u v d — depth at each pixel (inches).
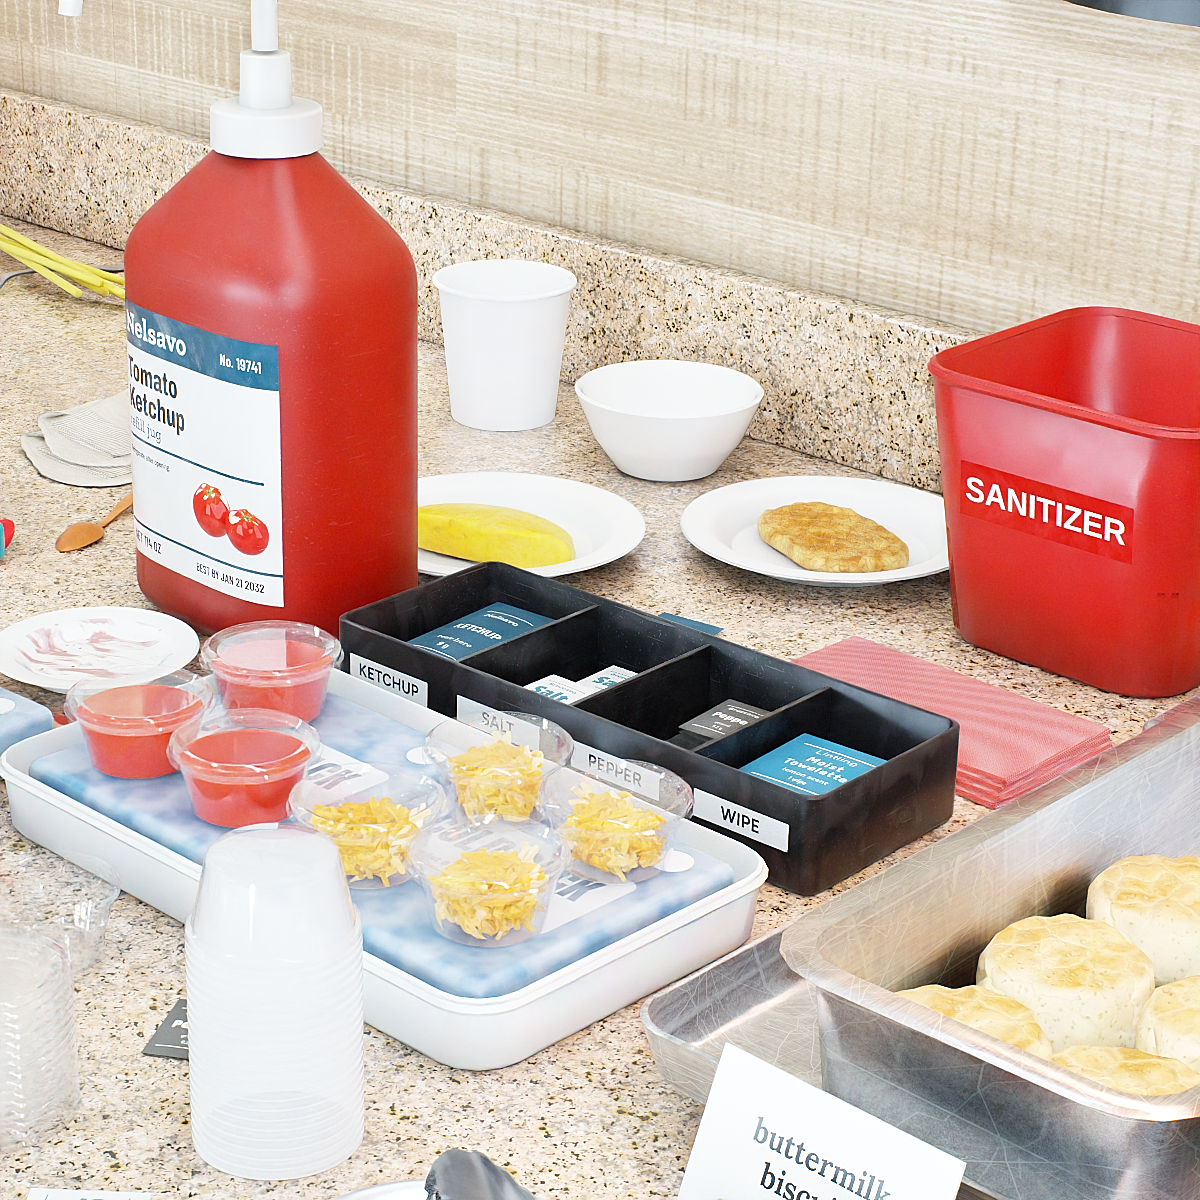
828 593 59.32
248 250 52.23
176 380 54.12
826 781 47.81
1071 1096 34.81
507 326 67.72
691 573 60.22
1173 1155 35.39
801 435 67.83
